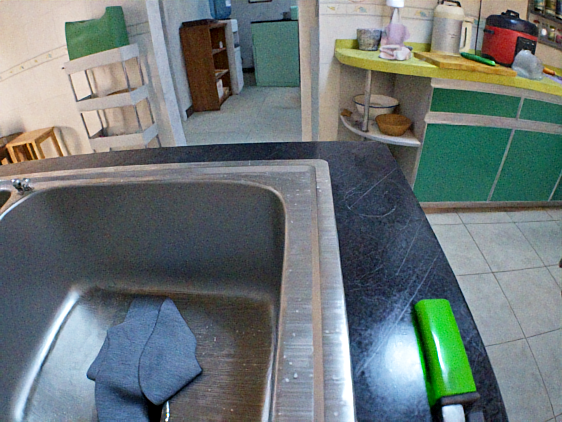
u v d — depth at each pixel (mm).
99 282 426
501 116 1060
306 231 242
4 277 274
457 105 1053
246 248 374
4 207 294
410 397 126
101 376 293
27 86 1472
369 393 131
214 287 420
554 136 1083
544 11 1105
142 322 364
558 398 581
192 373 309
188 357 329
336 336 157
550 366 685
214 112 2953
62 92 1525
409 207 259
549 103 991
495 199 1325
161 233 371
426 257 207
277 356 155
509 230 1269
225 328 374
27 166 394
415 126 1227
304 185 302
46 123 1656
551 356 713
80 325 364
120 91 1505
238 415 278
